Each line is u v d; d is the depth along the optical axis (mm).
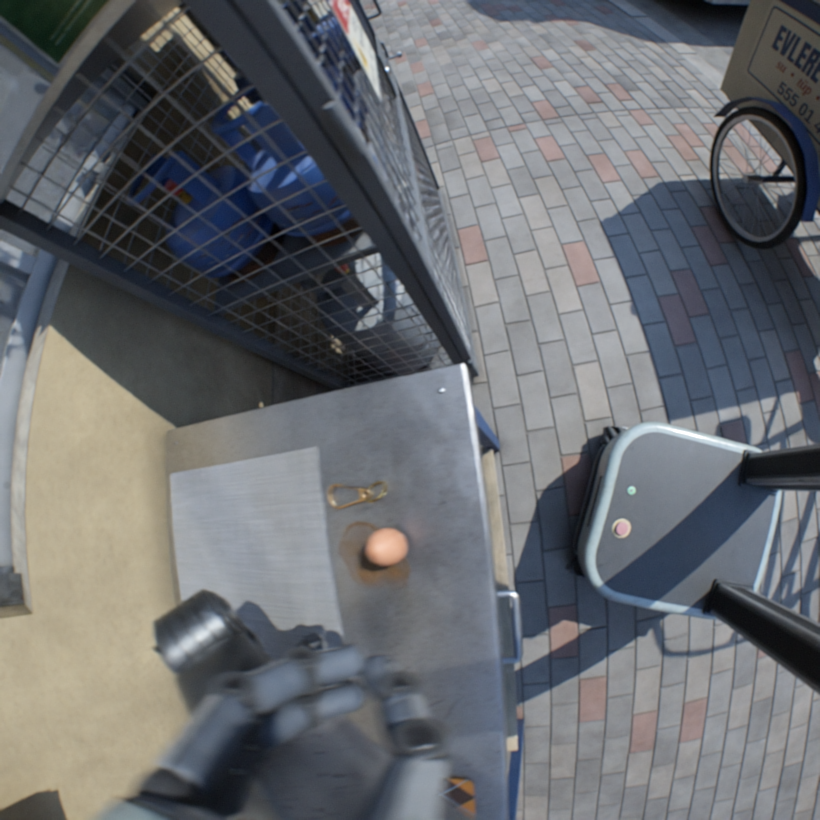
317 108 251
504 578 863
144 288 462
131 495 462
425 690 316
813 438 706
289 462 428
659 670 760
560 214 1204
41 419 330
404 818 51
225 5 132
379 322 832
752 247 828
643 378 995
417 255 507
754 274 879
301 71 209
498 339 1194
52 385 353
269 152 355
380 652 343
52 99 132
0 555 282
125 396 484
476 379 1192
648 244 1059
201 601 195
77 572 332
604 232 1132
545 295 1165
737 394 859
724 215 926
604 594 701
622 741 721
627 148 1151
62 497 342
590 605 907
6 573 279
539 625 946
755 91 519
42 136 212
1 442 326
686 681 709
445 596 335
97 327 438
